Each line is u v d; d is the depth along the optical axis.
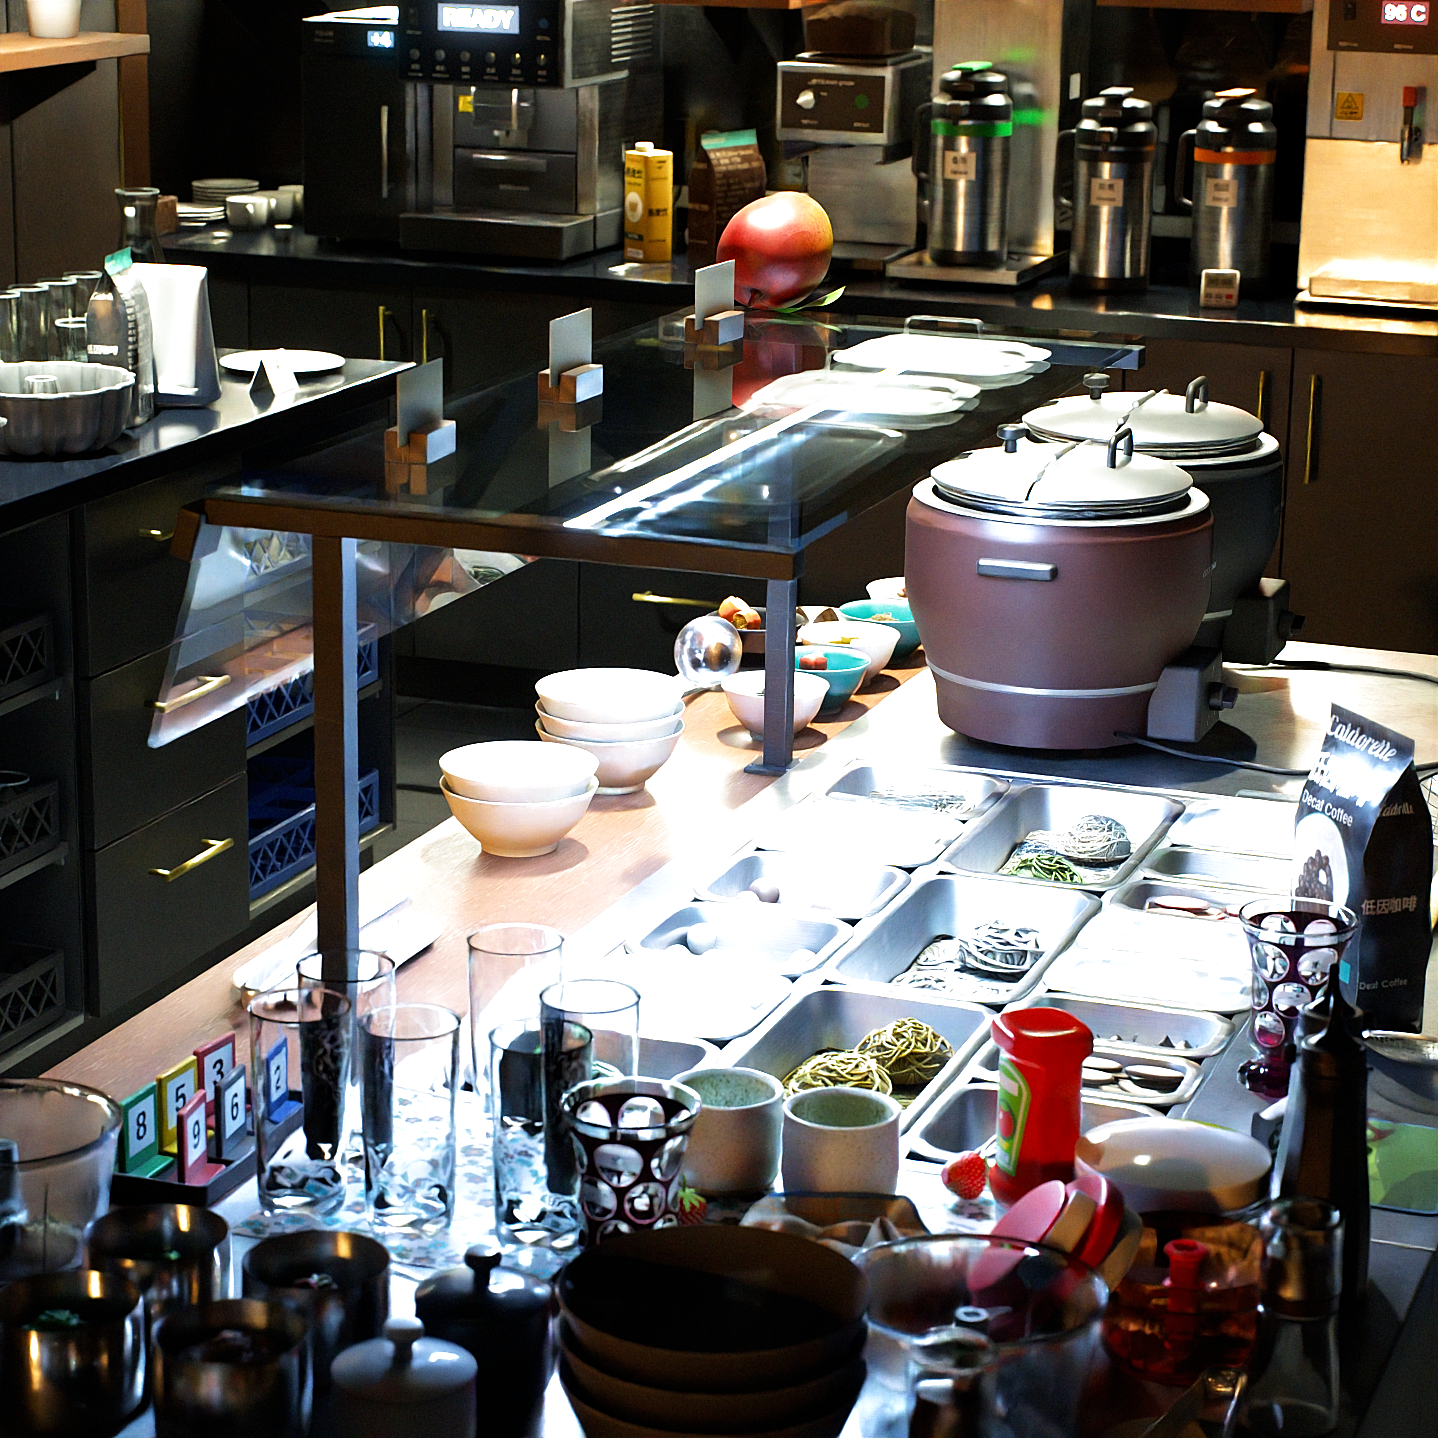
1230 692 3.598
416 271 6.877
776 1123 2.446
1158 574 3.496
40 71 5.552
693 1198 2.369
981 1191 2.442
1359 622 6.413
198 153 7.785
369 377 5.583
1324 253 6.629
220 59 7.698
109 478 4.828
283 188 7.577
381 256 6.986
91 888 4.962
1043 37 6.766
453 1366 2.027
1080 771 3.533
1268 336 6.324
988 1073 2.691
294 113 7.667
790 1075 2.801
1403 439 6.305
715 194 6.838
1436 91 6.485
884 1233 2.316
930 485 3.637
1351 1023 2.296
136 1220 2.251
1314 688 3.877
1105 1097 2.649
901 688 3.844
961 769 3.536
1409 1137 2.582
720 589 6.838
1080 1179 2.236
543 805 3.239
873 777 3.530
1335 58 6.537
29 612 4.837
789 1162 2.416
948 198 6.673
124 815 5.010
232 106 7.715
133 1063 2.745
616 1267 2.055
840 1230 2.299
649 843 3.336
